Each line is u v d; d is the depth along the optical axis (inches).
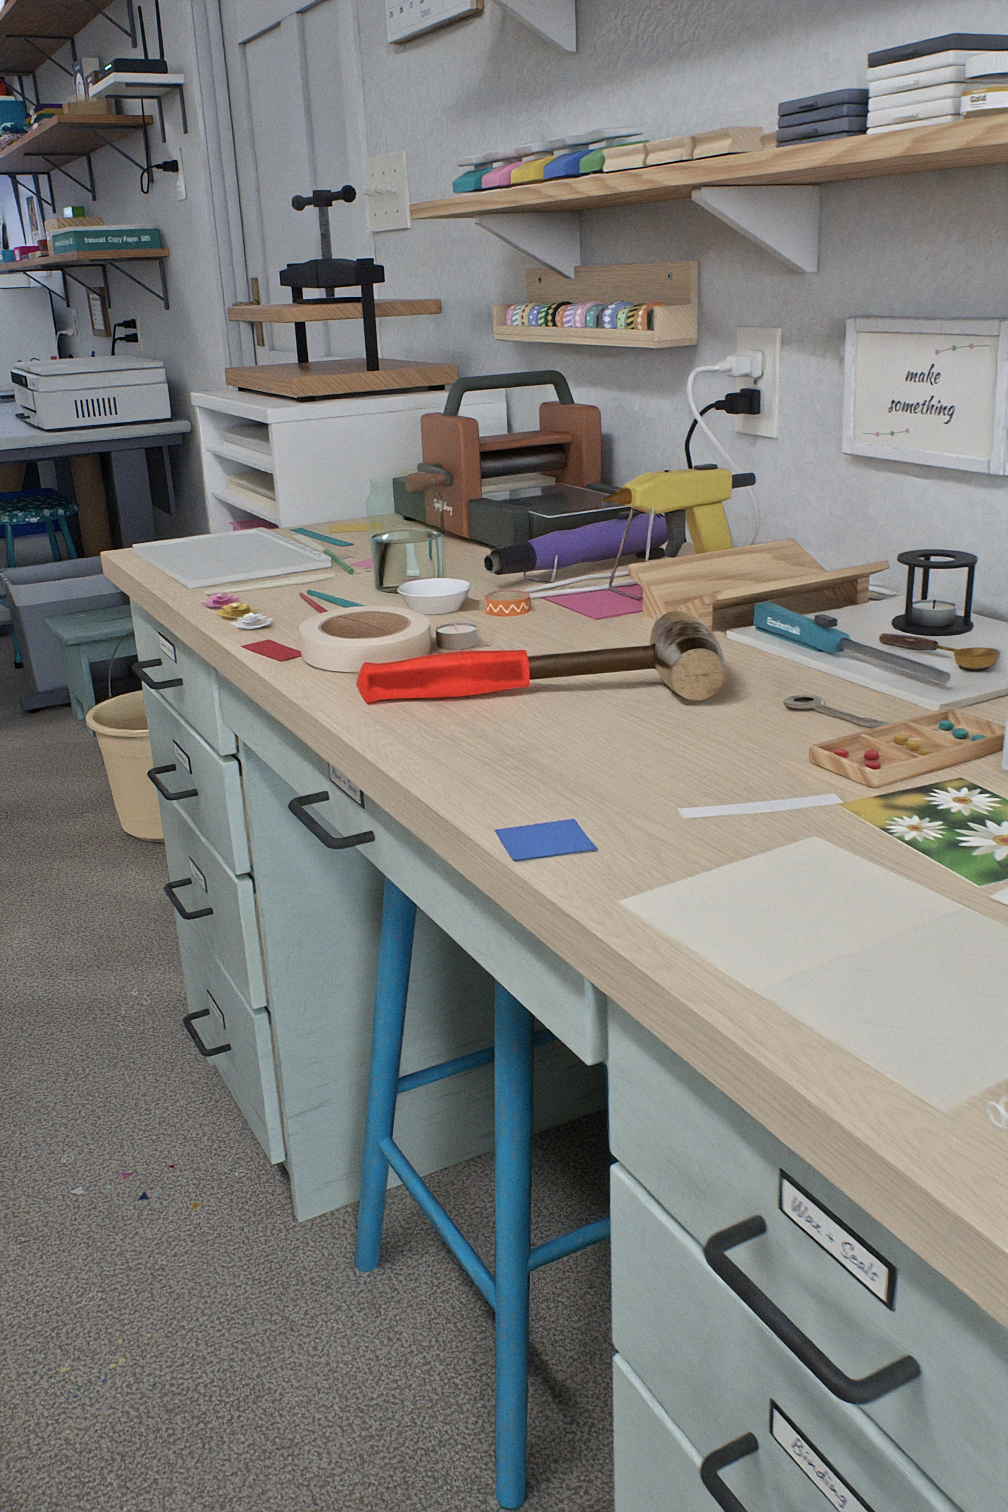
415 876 36.13
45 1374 53.64
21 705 136.55
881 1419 21.59
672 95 56.22
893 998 22.80
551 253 64.11
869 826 29.81
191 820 62.36
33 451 129.88
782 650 42.50
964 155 37.82
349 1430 50.41
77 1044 76.91
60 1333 55.71
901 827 29.57
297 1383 52.66
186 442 139.49
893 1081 20.62
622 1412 30.84
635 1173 27.78
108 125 126.42
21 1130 69.27
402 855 36.73
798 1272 22.93
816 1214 21.98
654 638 40.12
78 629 127.44
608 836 29.90
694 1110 25.04
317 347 105.95
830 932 25.11
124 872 99.15
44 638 137.68
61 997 82.08
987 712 36.77
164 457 137.58
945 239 44.78
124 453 134.16
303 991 57.98
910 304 46.73
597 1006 28.44
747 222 48.30
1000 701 37.61
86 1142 68.07
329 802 41.80
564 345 68.01
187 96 115.78
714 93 53.80
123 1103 71.17
